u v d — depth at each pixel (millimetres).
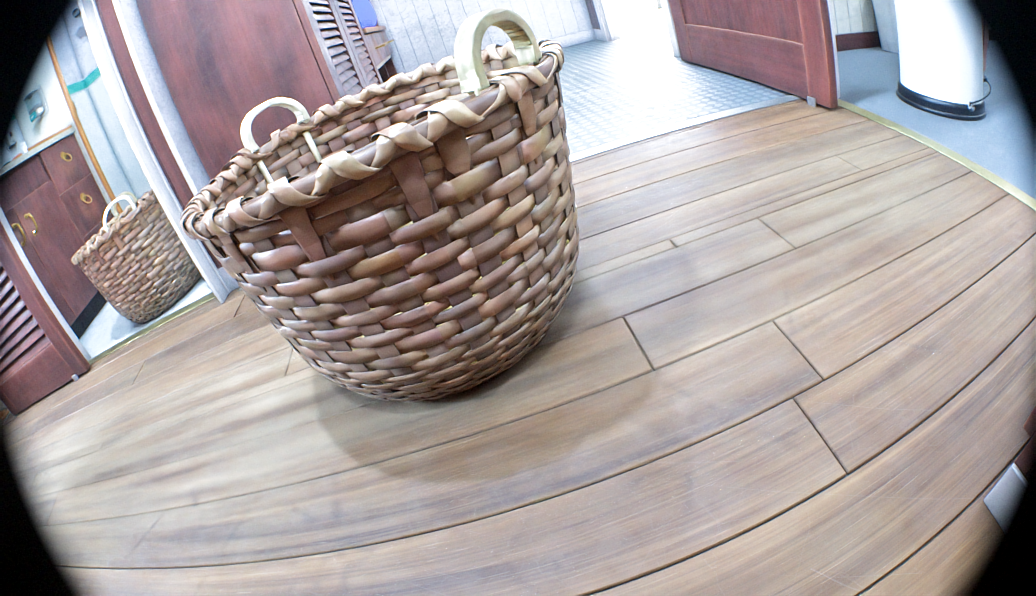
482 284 438
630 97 1328
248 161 591
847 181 671
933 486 273
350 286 392
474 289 439
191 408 703
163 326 1068
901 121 796
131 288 1028
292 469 528
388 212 360
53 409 940
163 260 1079
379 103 718
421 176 352
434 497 450
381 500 462
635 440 440
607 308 607
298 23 843
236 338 857
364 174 324
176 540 461
